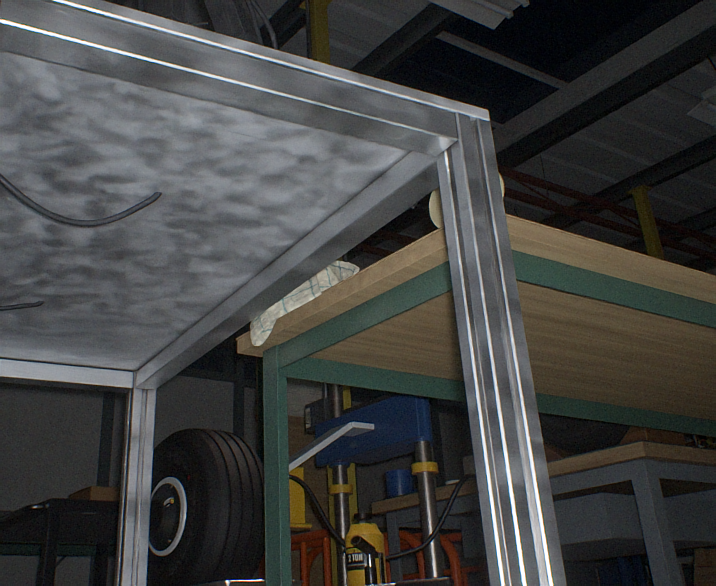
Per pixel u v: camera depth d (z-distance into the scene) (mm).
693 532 2279
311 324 1294
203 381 5168
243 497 1796
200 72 727
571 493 2416
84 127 855
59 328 1375
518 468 694
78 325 1366
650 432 2090
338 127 811
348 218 1007
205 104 827
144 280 1212
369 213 976
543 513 686
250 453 1899
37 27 669
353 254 5993
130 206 1010
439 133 832
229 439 1921
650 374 1625
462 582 2844
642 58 4232
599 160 5123
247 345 1386
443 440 6094
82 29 689
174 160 919
